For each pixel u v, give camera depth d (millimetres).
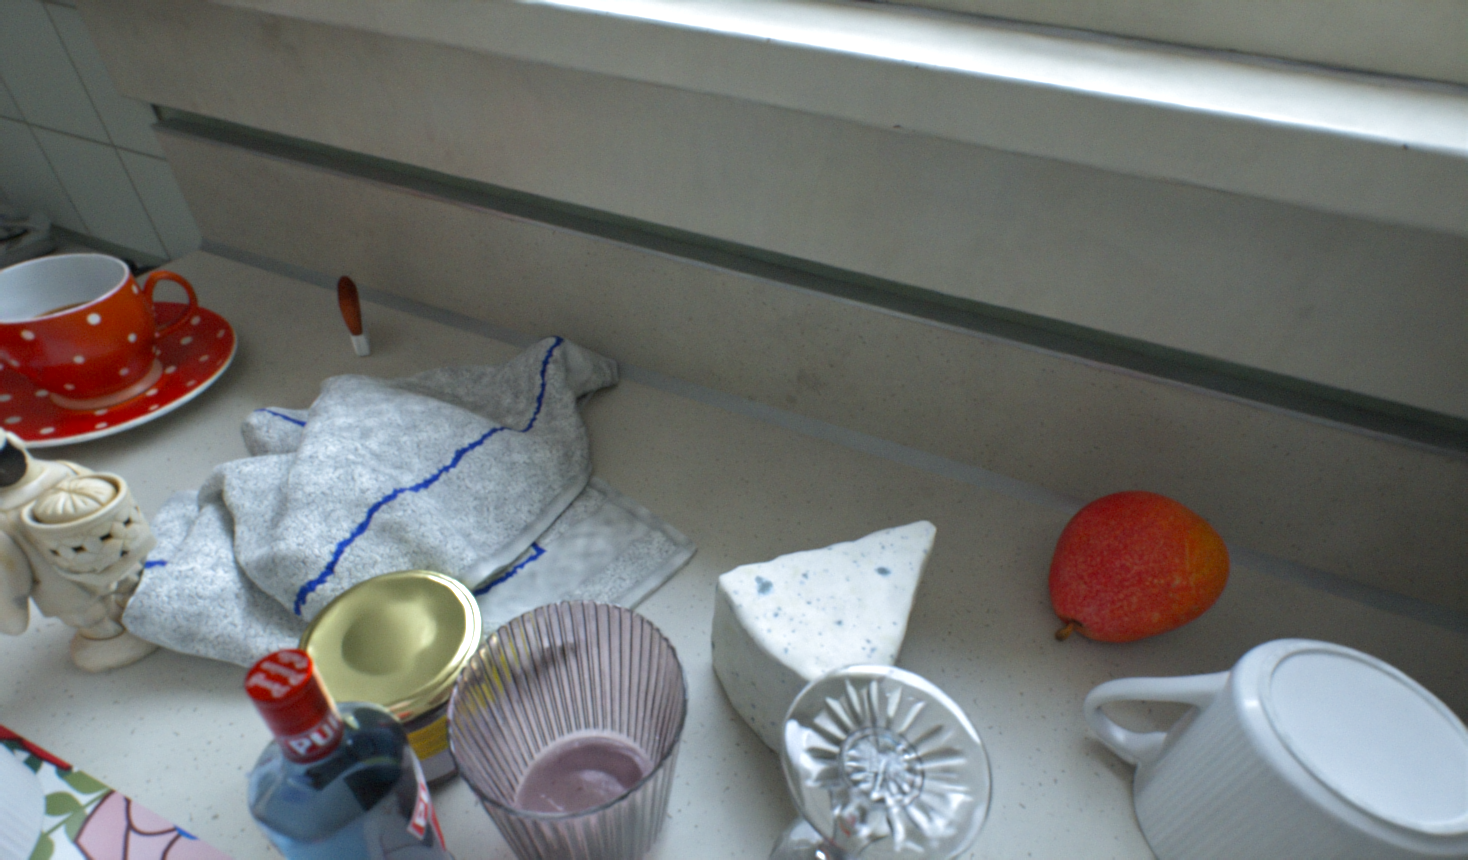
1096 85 289
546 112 430
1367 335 336
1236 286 345
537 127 438
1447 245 305
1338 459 372
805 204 403
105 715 321
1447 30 308
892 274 408
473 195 499
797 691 284
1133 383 390
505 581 380
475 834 294
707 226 435
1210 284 349
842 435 484
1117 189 339
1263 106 280
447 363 525
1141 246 350
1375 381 347
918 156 365
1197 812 277
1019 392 419
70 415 450
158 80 536
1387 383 345
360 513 345
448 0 365
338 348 532
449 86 444
